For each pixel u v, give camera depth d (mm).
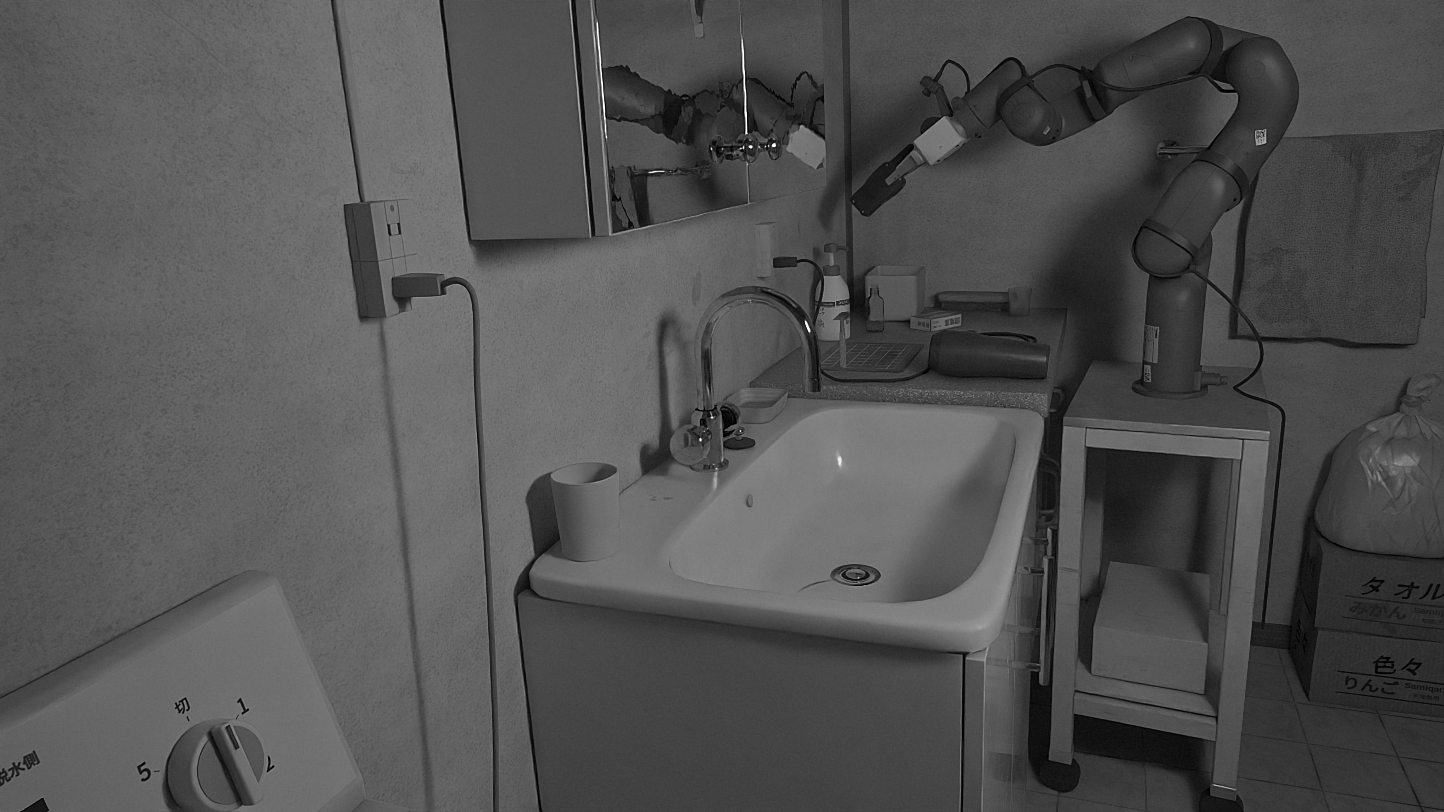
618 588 990
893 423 1584
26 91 553
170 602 655
